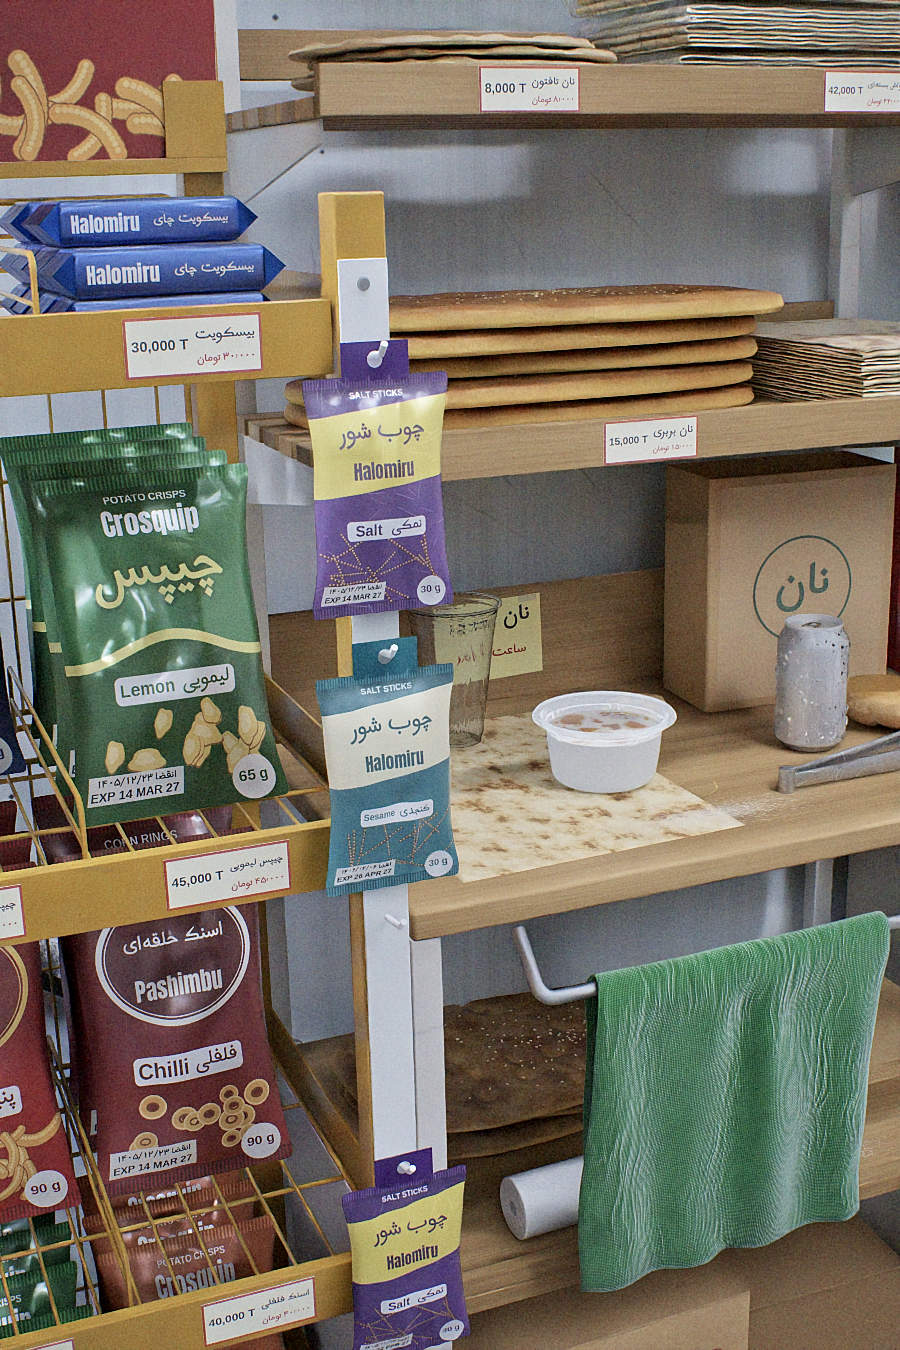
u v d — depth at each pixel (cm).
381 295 101.4
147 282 102.2
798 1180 138.9
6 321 94.1
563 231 167.4
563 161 165.5
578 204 167.3
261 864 108.9
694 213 172.5
